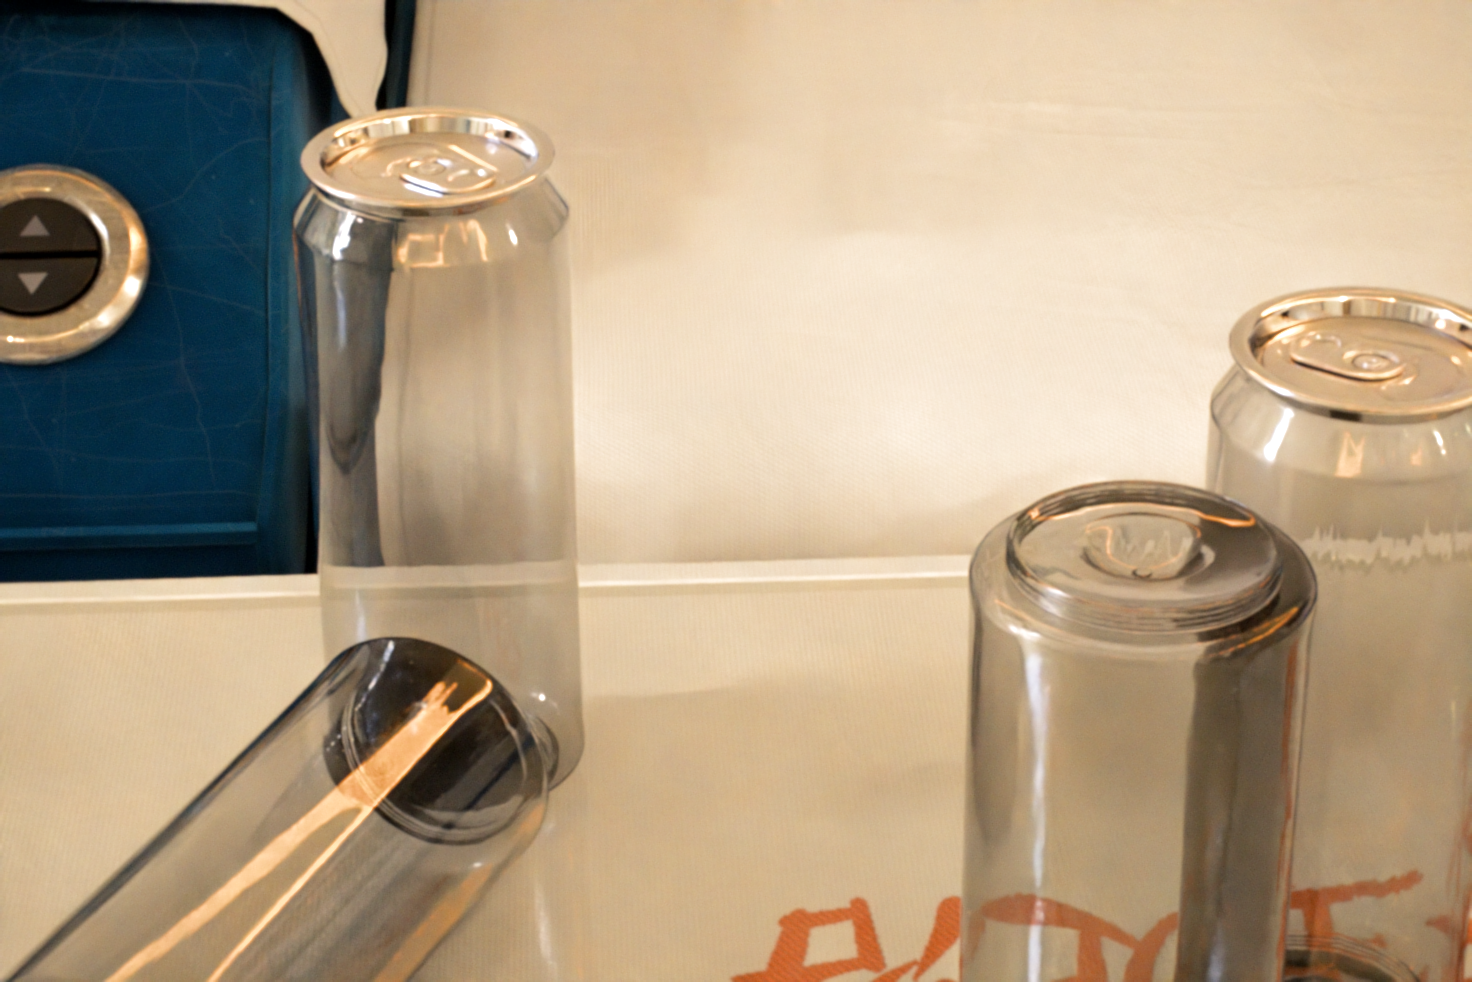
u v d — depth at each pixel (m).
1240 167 1.257
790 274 1.173
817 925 0.870
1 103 1.112
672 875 0.888
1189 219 1.204
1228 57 1.352
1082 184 1.243
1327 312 0.771
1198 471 1.083
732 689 0.965
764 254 1.184
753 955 0.859
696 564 1.022
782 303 1.155
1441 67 1.339
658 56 1.360
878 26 1.387
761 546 1.084
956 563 1.022
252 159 1.109
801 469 1.079
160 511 1.062
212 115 1.114
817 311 1.150
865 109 1.312
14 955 0.861
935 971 0.853
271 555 1.067
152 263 1.088
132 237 1.084
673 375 1.106
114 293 1.075
